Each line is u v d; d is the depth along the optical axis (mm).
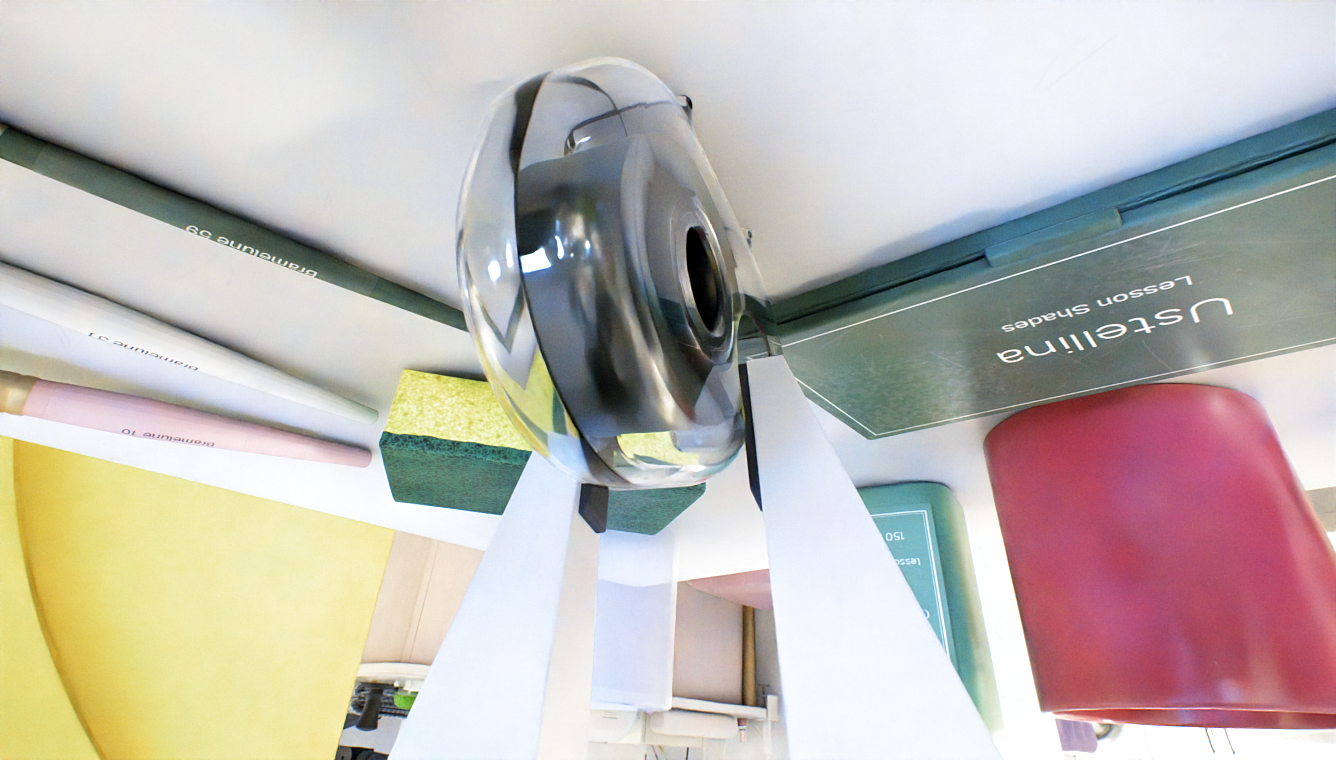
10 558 588
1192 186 132
